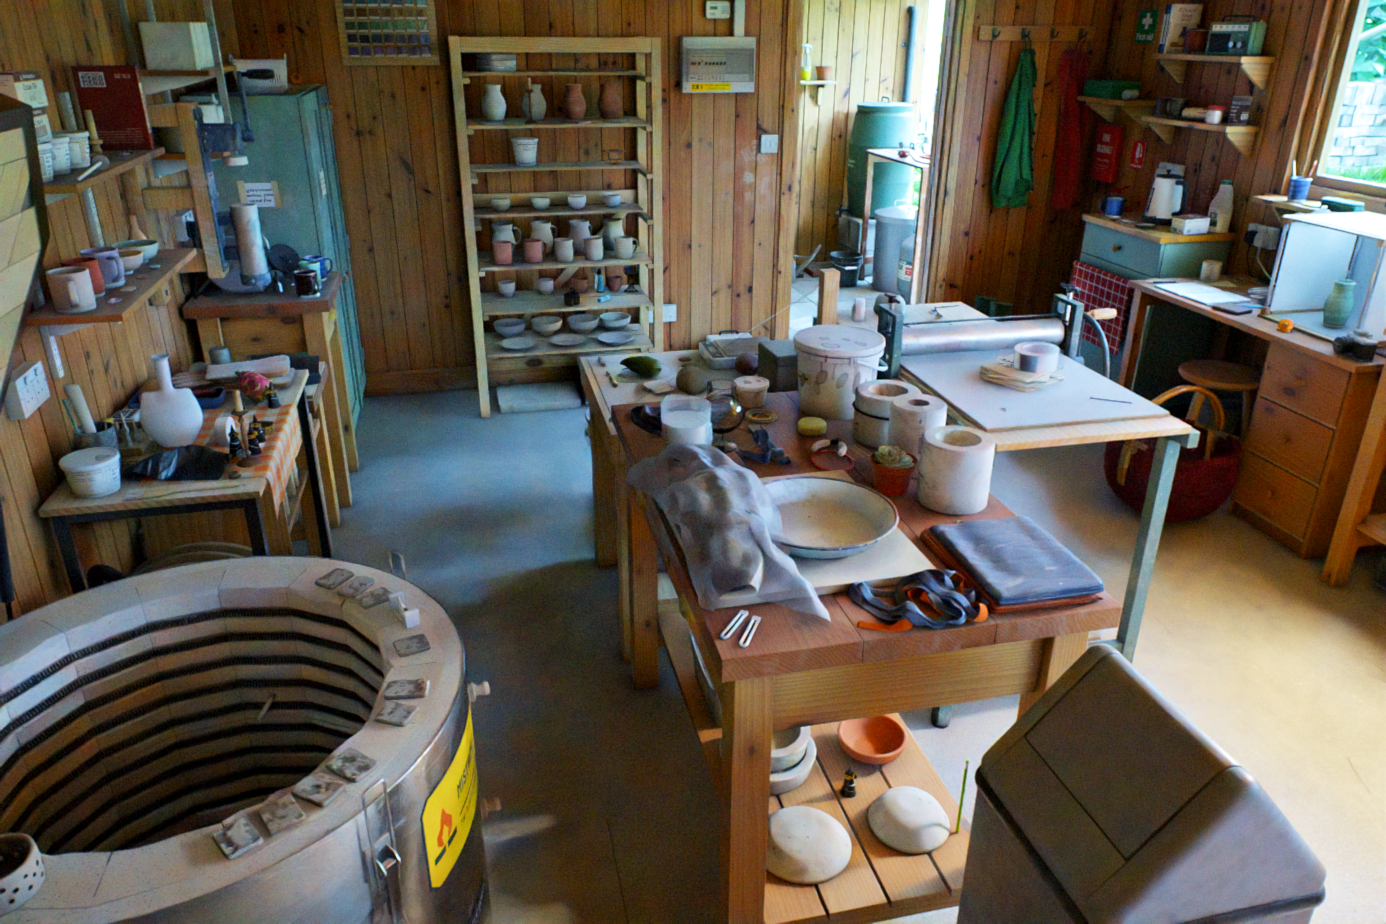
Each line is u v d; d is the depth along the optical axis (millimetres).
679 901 2135
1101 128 5242
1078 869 1375
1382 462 3175
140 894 1098
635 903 2130
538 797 2420
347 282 4304
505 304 4696
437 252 4832
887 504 1901
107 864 1167
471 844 1515
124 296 2378
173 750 1767
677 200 5001
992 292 5616
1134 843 1337
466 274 4905
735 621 1627
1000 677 1757
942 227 5376
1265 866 1337
